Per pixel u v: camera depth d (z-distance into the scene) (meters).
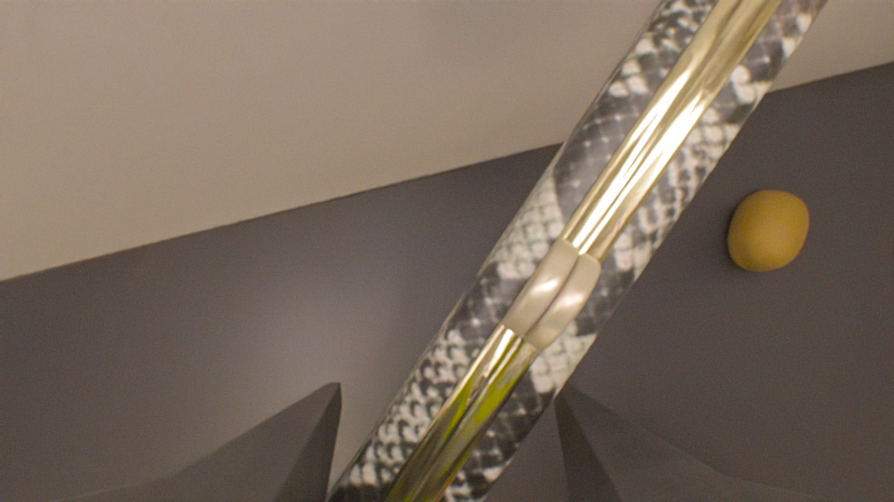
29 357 0.352
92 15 0.147
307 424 0.104
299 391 0.358
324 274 0.368
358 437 0.356
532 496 0.357
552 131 0.358
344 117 0.253
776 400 0.374
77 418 0.349
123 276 0.361
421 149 0.325
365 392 0.360
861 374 0.379
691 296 0.380
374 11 0.179
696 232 0.386
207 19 0.161
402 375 0.363
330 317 0.365
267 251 0.368
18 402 0.348
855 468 0.371
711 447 0.367
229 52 0.180
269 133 0.248
